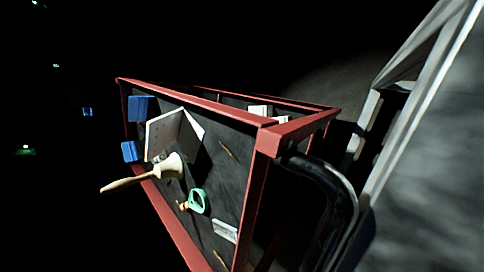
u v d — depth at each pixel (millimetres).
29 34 6089
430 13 145
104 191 279
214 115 251
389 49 630
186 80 1817
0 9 5484
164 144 316
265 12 982
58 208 2325
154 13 2131
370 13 651
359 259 122
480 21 70
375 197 108
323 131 708
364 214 115
